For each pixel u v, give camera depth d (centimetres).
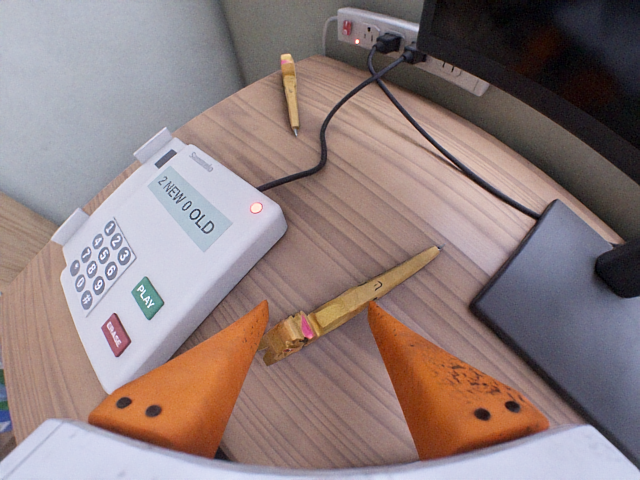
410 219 20.4
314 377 15.5
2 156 30.6
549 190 20.8
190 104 60.8
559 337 13.2
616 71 6.1
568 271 15.4
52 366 16.0
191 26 44.8
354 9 26.2
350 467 12.4
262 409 14.7
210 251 16.0
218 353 8.3
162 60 46.2
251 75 62.2
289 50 43.8
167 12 38.6
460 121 26.3
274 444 13.5
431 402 5.8
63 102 35.3
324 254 19.6
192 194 18.5
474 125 25.9
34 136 34.2
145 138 57.2
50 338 17.3
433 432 5.1
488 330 15.6
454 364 7.1
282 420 14.2
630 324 12.3
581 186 20.2
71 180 46.8
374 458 12.6
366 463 12.5
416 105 27.9
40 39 25.0
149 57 43.4
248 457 13.1
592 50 6.4
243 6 41.1
